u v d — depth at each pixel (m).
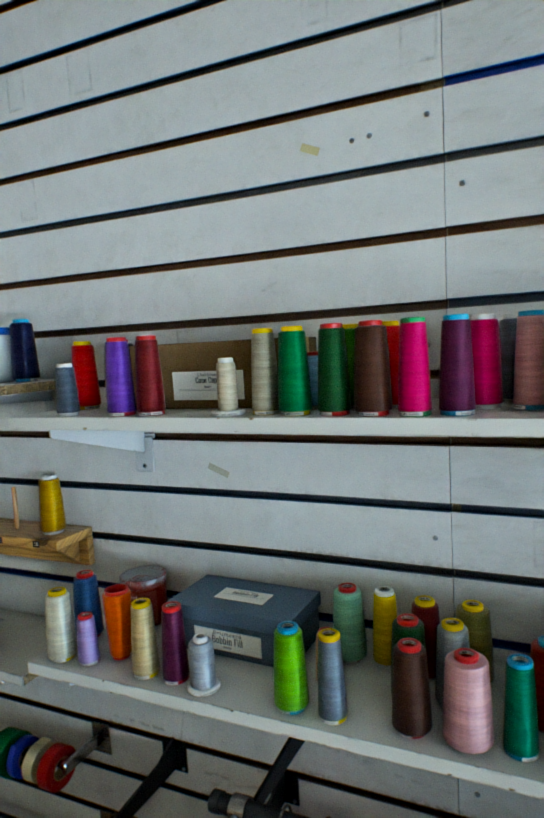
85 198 1.085
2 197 1.167
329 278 0.915
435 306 0.870
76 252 1.109
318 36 0.881
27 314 1.178
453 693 0.682
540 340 0.667
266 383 0.758
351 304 0.906
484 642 0.803
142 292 1.060
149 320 1.062
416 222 0.852
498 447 0.845
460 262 0.835
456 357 0.651
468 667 0.676
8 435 1.263
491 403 0.697
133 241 1.054
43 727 1.310
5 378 1.089
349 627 0.881
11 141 1.140
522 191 0.792
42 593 1.258
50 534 1.135
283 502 0.997
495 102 0.792
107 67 1.031
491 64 0.788
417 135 0.837
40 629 1.199
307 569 0.994
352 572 0.961
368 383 0.683
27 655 1.096
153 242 1.037
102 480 1.153
